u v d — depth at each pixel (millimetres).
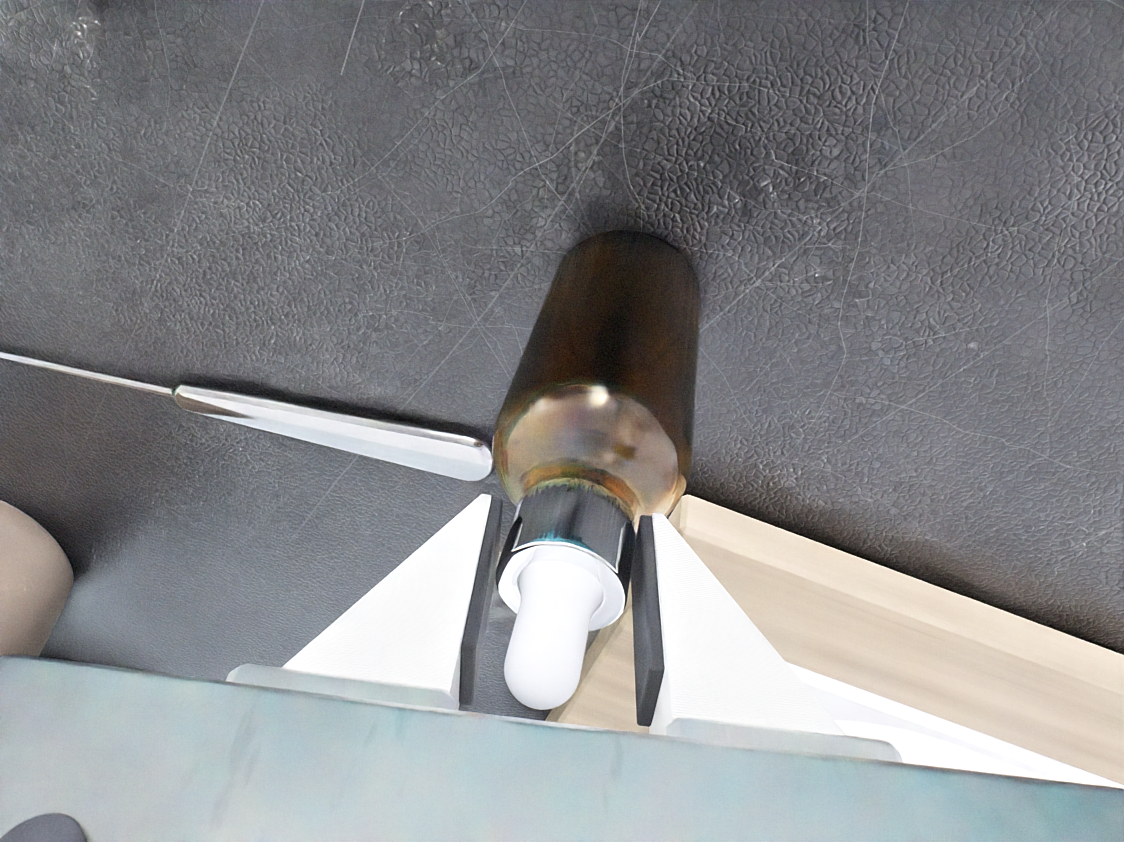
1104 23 139
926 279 172
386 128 179
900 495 208
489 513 122
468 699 103
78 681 63
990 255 166
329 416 230
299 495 261
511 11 159
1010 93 148
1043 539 206
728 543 209
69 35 183
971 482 201
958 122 153
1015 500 201
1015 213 160
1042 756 230
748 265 180
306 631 307
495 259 193
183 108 187
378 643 96
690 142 167
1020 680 214
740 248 178
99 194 208
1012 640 211
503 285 197
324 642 95
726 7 151
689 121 164
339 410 231
